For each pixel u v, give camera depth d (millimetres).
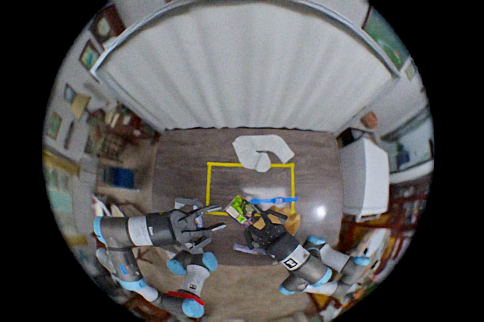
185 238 171
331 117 465
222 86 359
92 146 1116
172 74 281
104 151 994
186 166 588
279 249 172
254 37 185
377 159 458
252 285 783
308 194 507
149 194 1270
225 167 578
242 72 309
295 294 575
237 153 590
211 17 130
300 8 82
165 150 624
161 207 514
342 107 370
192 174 573
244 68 292
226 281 829
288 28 147
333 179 517
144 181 1333
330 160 555
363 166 490
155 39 147
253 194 529
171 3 58
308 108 441
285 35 169
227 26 161
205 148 615
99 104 774
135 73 228
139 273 59
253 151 575
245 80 339
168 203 523
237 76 326
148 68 239
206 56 246
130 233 99
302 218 468
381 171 420
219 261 410
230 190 541
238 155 586
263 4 93
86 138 1006
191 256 300
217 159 593
